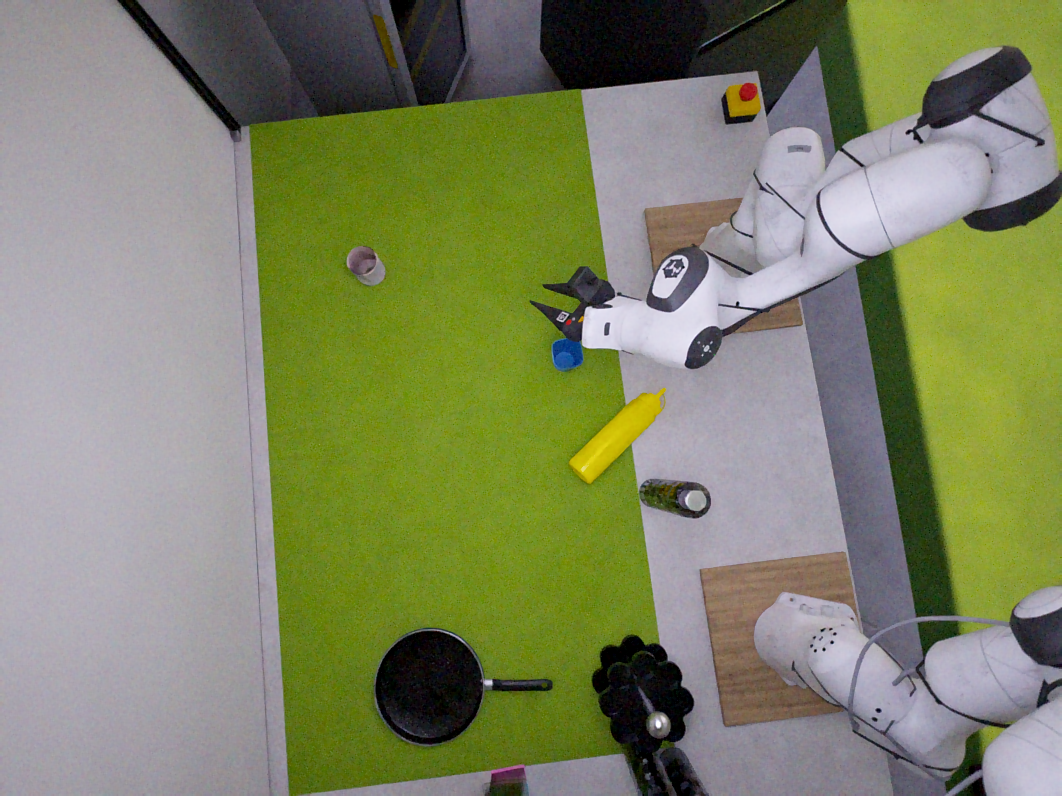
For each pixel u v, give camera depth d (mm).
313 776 1216
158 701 899
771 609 1239
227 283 1289
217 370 1200
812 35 1768
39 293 761
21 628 677
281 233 1375
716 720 1233
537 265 1366
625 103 1423
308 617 1258
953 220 682
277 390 1325
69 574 756
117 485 865
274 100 2122
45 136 803
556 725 1230
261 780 1184
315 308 1351
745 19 1449
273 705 1235
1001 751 573
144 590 897
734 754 1224
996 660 755
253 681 1198
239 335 1317
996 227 724
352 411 1319
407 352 1337
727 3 1329
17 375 712
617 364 1335
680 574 1273
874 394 2148
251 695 1184
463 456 1306
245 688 1163
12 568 674
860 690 866
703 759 1223
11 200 733
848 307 2192
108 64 960
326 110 2192
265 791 1195
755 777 1218
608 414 1319
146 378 963
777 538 1284
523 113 1417
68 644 741
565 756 1222
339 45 1757
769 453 1309
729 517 1290
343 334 1342
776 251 976
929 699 856
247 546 1240
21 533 692
